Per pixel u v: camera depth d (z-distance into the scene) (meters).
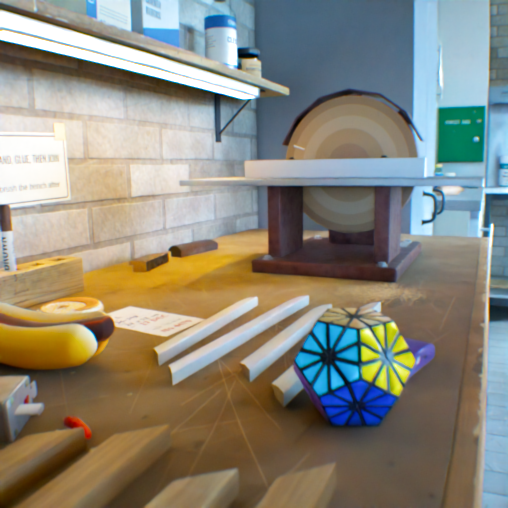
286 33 1.401
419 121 1.407
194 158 1.193
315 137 0.944
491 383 2.390
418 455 0.298
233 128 1.361
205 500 0.237
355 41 1.326
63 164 0.825
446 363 0.439
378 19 1.292
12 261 0.640
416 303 0.638
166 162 1.092
